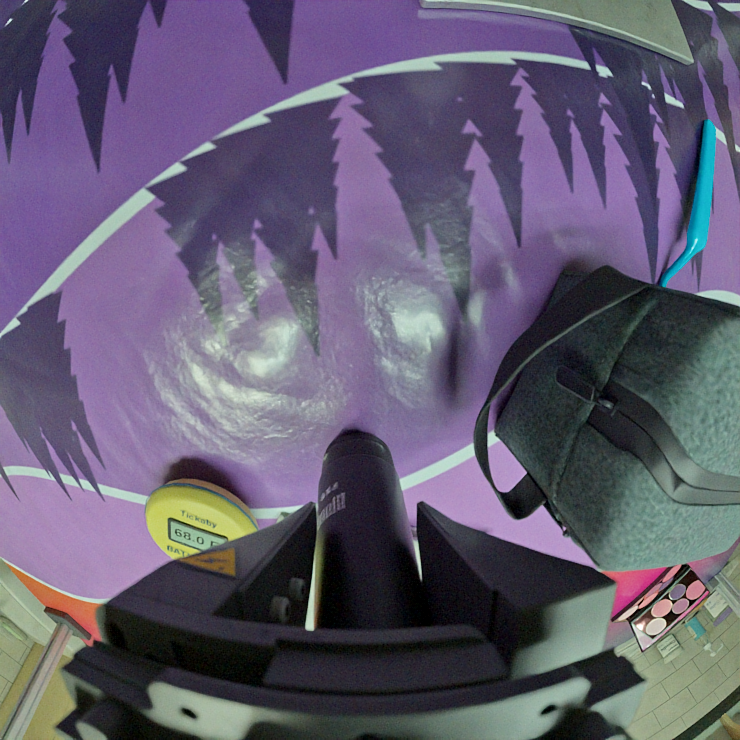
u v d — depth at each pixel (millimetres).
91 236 126
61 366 147
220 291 143
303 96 117
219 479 177
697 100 112
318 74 113
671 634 534
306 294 147
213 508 152
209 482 165
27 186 109
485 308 155
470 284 151
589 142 128
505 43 109
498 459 186
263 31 102
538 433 131
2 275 123
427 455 180
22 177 106
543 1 91
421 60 113
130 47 92
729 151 124
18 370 144
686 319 76
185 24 93
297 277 144
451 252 145
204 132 118
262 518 189
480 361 164
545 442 126
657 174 134
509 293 154
